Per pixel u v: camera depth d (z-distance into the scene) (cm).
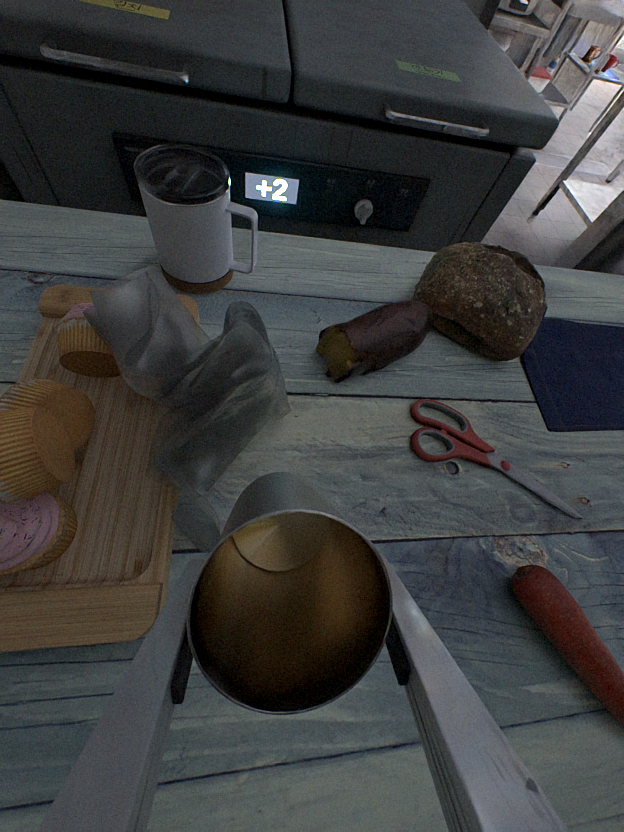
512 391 43.1
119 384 33.0
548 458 39.3
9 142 55.6
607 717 28.3
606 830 25.0
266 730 24.2
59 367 32.7
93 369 31.3
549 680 28.8
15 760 21.4
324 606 9.6
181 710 23.9
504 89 61.6
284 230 73.8
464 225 76.5
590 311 53.8
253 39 52.0
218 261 38.6
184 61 48.5
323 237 76.2
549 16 280.2
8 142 55.6
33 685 23.1
